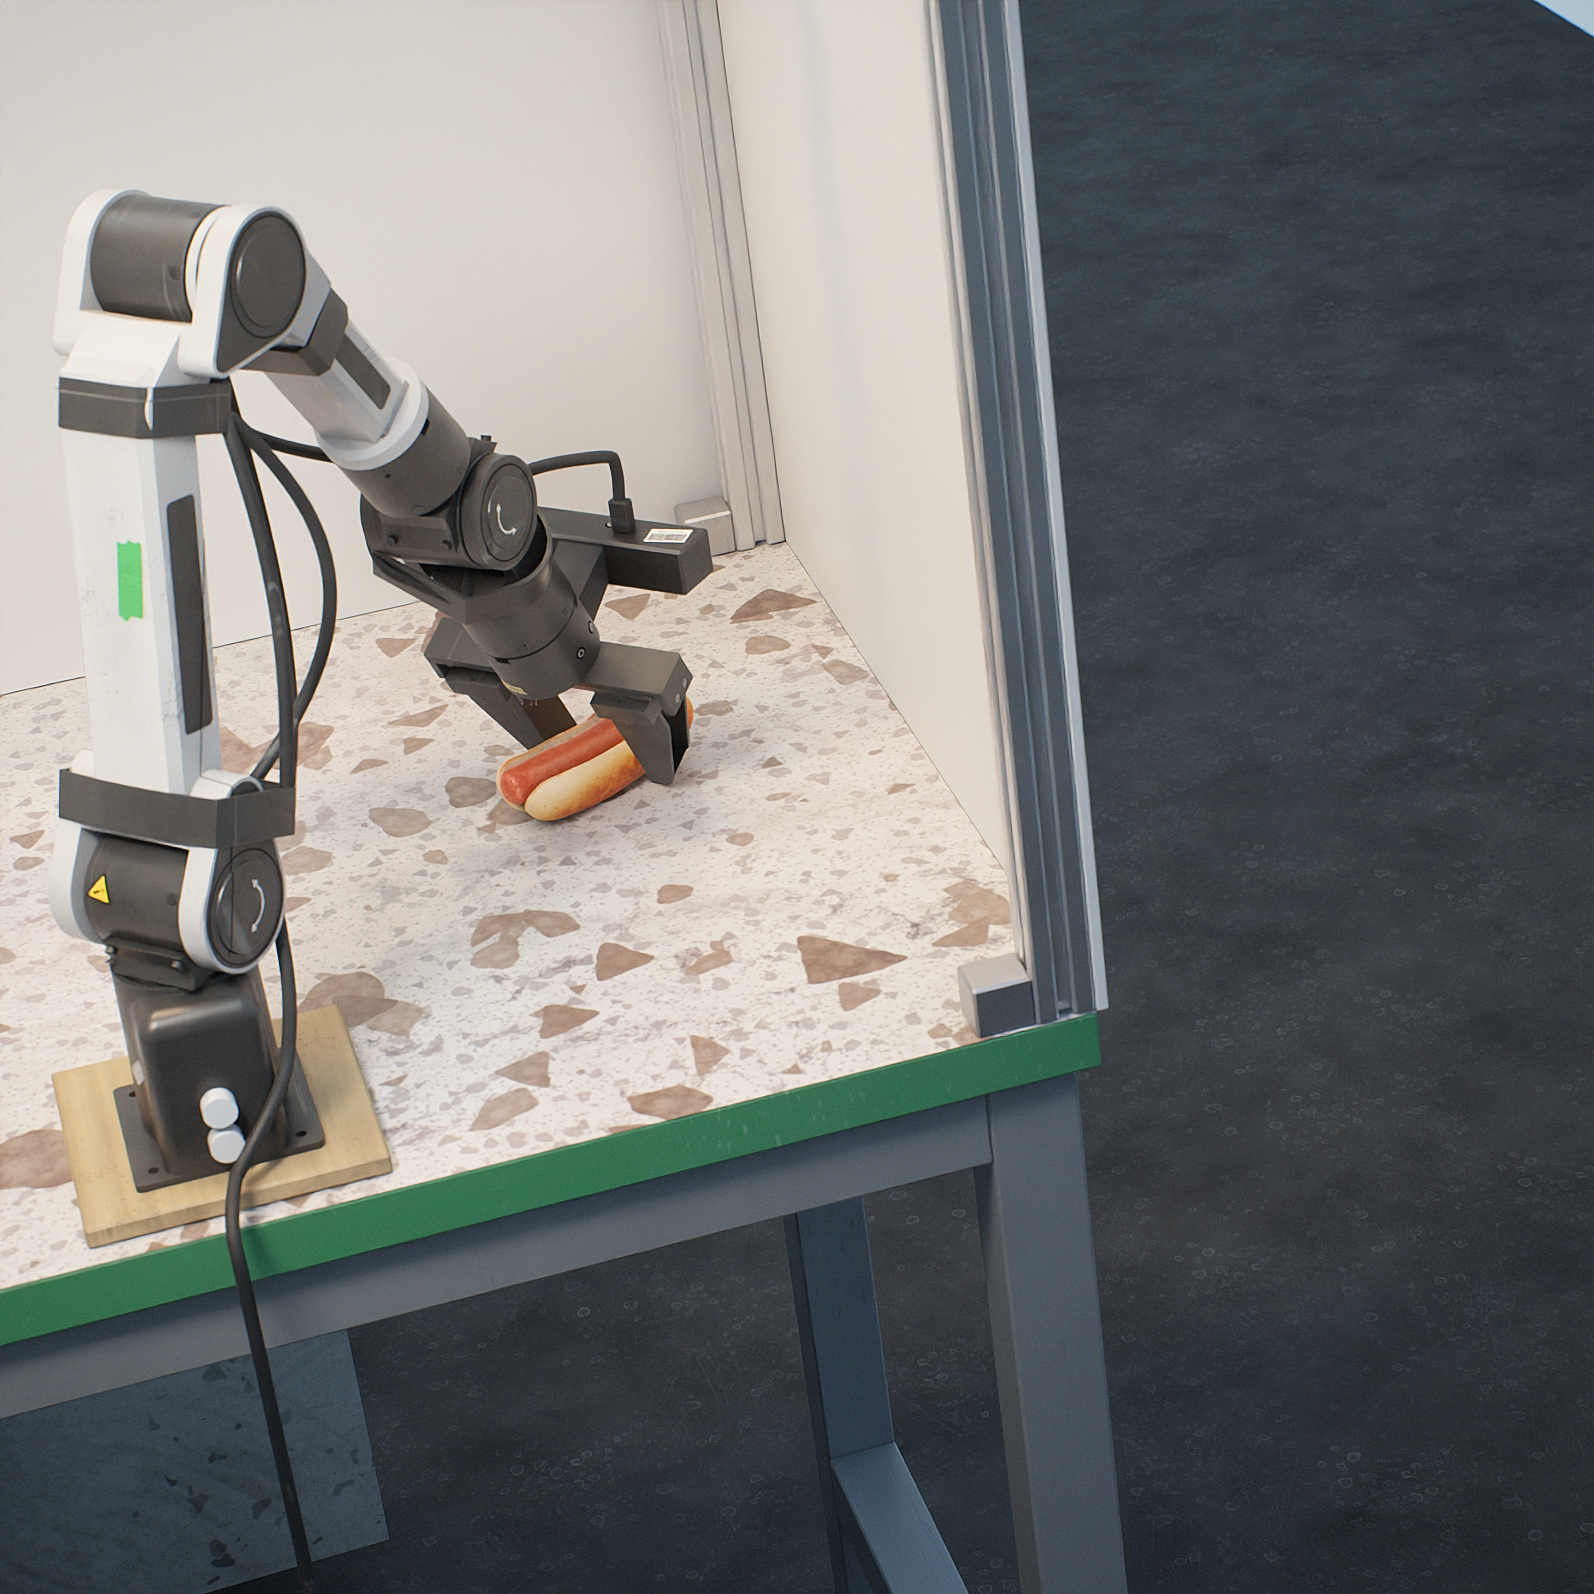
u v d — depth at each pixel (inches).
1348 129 210.52
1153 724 158.61
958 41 68.06
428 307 93.01
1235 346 188.70
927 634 84.32
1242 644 163.46
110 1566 108.20
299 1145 75.65
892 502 84.69
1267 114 213.72
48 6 87.72
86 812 74.19
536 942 82.15
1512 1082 134.85
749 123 89.99
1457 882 146.02
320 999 81.21
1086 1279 80.82
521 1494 122.22
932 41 68.73
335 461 77.85
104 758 73.66
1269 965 142.69
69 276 72.31
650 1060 77.88
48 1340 75.07
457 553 80.01
